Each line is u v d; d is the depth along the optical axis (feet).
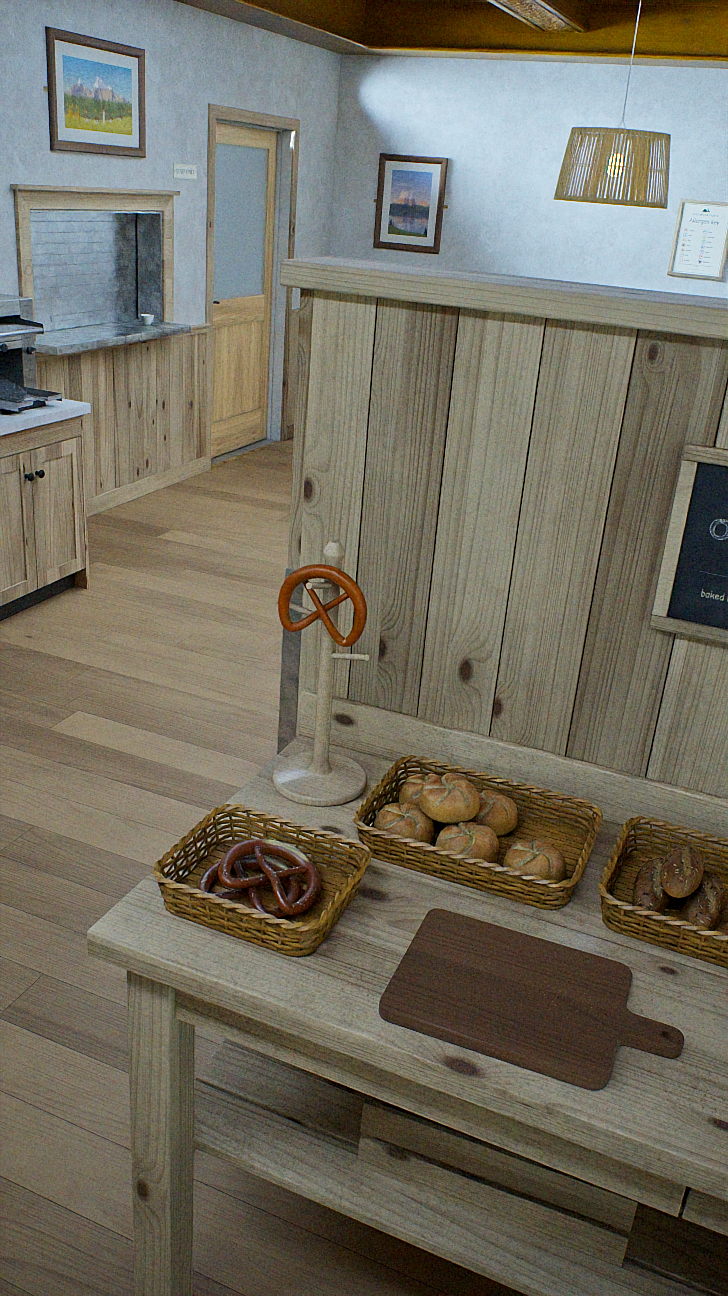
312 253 24.542
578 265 23.209
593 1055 4.059
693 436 4.922
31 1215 6.326
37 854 9.611
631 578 5.275
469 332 5.172
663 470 5.030
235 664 13.620
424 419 5.419
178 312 20.045
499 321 5.095
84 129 16.480
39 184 15.895
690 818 5.519
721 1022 4.367
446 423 5.383
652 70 21.346
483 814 5.422
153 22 17.477
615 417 5.034
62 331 17.708
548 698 5.686
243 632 14.583
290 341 24.419
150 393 19.704
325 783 5.734
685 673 5.333
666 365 4.861
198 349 20.883
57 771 10.934
